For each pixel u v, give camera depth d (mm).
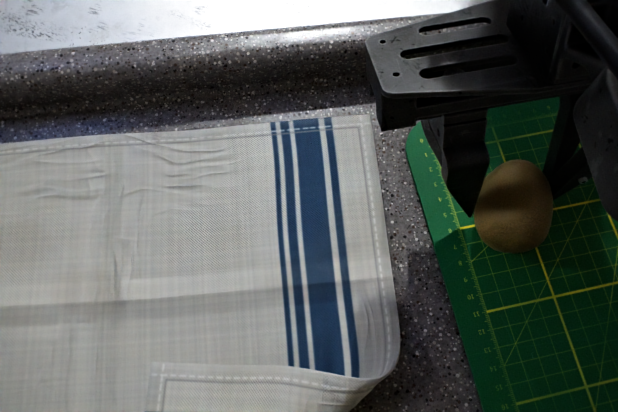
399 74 233
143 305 320
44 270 326
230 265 329
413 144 356
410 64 236
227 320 319
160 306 320
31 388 304
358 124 362
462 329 318
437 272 331
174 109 364
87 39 490
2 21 494
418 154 354
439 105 241
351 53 351
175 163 350
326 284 327
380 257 331
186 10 502
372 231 337
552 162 312
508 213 295
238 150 354
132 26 495
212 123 361
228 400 298
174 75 347
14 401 302
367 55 249
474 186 281
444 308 324
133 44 345
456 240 336
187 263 329
